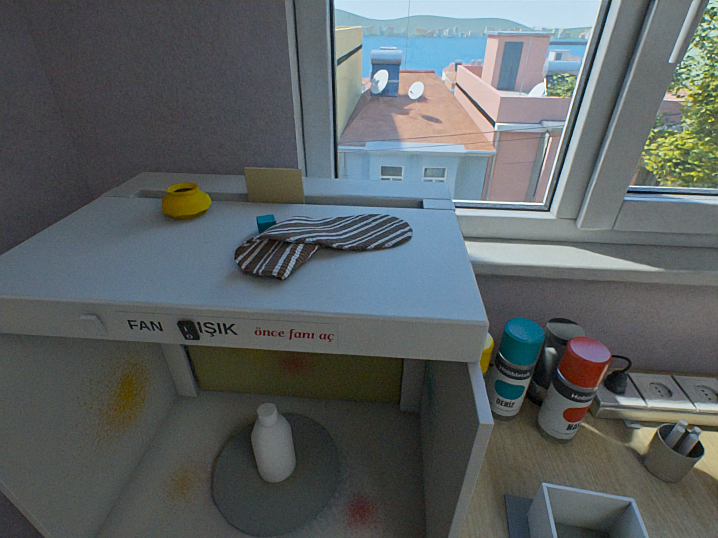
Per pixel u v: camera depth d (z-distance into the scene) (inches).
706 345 31.92
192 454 26.07
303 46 24.01
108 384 22.28
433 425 21.45
